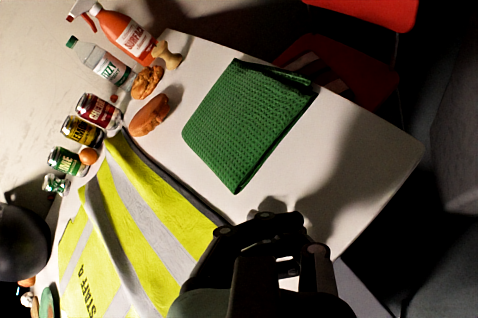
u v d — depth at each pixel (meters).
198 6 0.637
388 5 0.341
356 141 0.200
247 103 0.280
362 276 0.700
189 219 0.275
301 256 0.139
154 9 0.569
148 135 0.411
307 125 0.236
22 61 0.426
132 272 0.298
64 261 0.471
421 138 0.740
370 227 0.750
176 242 0.275
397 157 0.174
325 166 0.209
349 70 0.535
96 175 0.496
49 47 0.455
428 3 0.628
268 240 0.164
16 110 0.479
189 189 0.298
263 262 0.067
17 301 3.345
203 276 0.098
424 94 0.778
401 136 0.177
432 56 0.794
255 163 0.241
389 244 0.690
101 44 0.542
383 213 0.741
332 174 0.203
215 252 0.115
